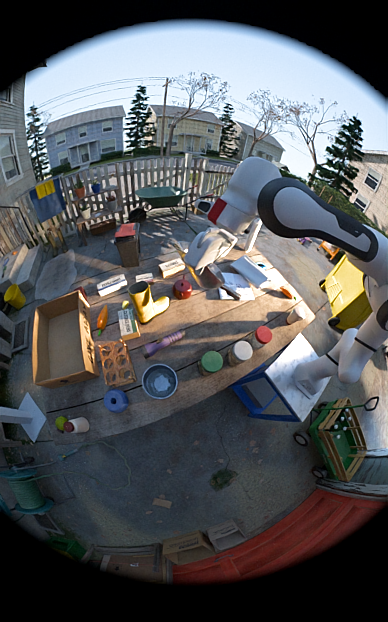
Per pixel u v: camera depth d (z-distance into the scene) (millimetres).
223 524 400
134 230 1583
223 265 928
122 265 1954
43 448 612
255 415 984
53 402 405
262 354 635
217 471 806
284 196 165
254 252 1053
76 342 570
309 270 2399
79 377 441
